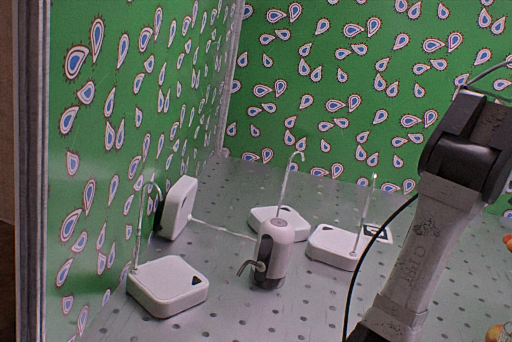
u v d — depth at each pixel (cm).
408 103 143.0
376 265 112.6
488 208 149.5
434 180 60.4
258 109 151.6
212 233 113.9
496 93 137.9
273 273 96.2
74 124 60.9
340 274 106.9
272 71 146.8
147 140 89.7
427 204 60.8
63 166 60.5
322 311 94.4
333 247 109.7
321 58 143.0
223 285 96.8
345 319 65.6
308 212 131.4
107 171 74.6
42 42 47.4
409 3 133.9
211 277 98.6
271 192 139.0
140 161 88.5
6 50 174.0
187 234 111.8
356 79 143.3
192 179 110.8
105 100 68.3
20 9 45.3
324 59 143.0
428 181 60.8
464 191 58.4
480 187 57.5
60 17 52.6
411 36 136.7
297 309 93.8
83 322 78.6
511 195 146.9
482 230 138.4
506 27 131.8
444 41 135.6
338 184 151.9
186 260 102.5
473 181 58.0
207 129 139.1
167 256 96.5
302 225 116.7
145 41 78.1
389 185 152.5
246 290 96.6
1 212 198.7
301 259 109.9
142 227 98.6
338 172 154.0
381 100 144.1
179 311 87.2
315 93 146.8
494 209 149.3
